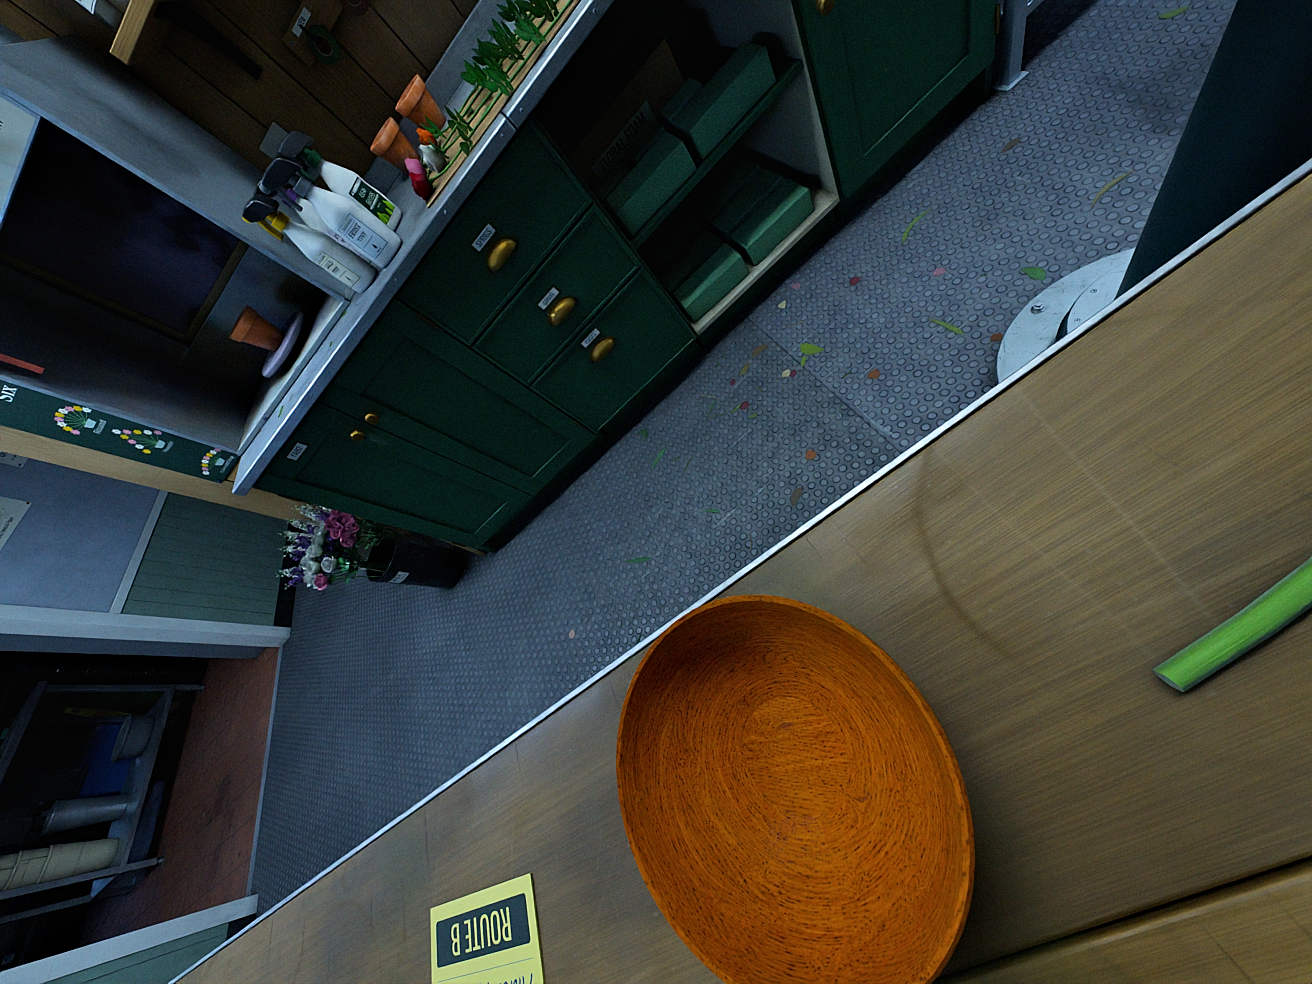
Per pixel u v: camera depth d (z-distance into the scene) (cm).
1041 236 102.4
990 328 102.2
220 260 114.8
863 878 14.4
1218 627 12.9
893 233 125.4
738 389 139.4
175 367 125.0
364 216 90.8
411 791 167.1
